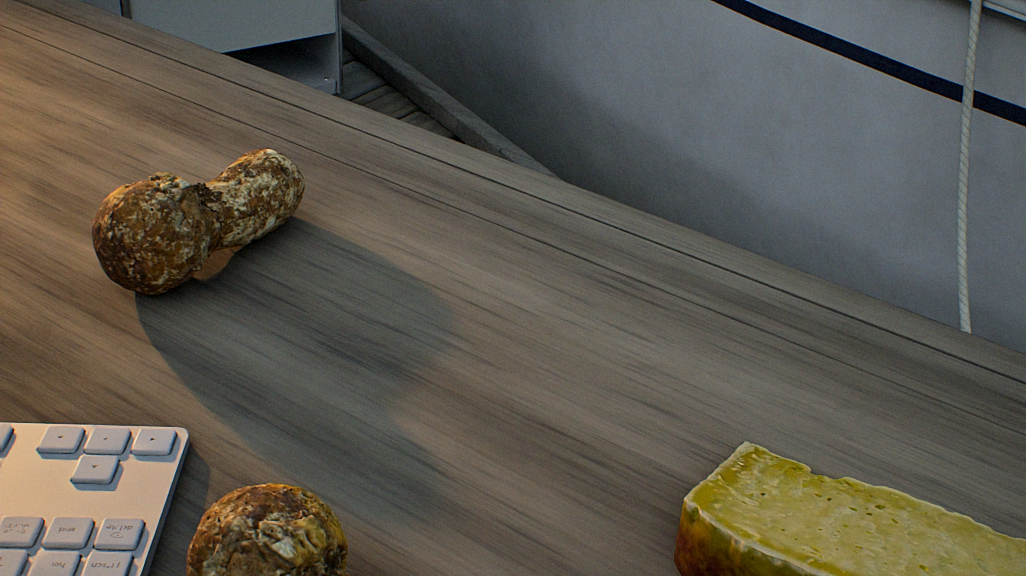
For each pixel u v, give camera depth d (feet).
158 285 2.079
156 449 1.774
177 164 2.521
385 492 1.761
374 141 2.641
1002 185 7.294
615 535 1.710
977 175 7.385
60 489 1.705
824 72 7.934
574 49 9.926
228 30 8.308
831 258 8.529
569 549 1.685
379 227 2.353
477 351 2.044
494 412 1.917
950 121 7.381
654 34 9.061
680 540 1.647
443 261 2.265
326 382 1.960
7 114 2.671
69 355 1.989
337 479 1.778
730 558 1.573
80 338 2.027
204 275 2.194
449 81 11.983
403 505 1.741
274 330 2.068
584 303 2.173
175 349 2.014
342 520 1.711
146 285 2.076
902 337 2.129
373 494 1.756
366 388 1.952
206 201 2.147
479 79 11.424
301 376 1.970
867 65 7.670
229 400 1.913
